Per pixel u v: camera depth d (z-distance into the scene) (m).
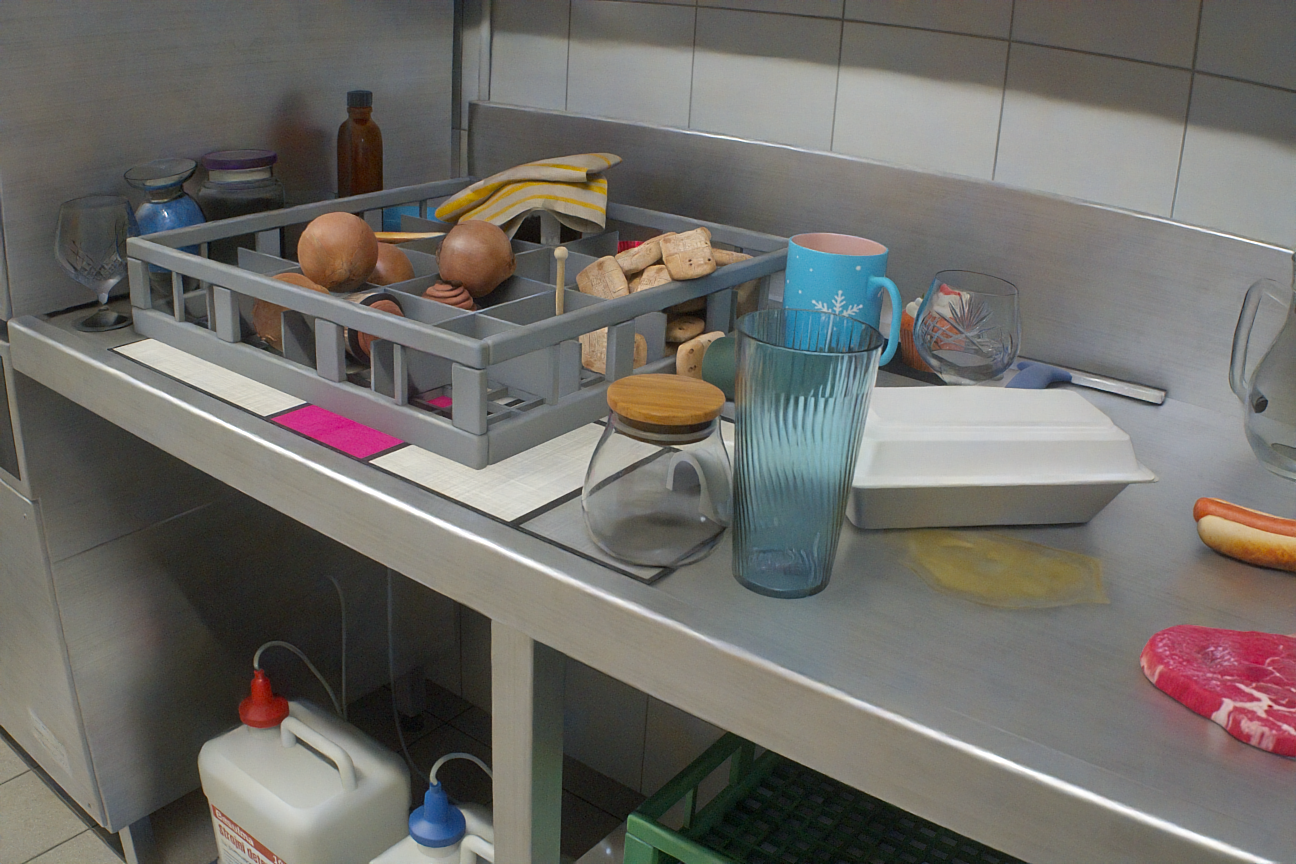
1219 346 1.050
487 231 1.058
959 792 0.555
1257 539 0.747
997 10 1.122
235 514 1.442
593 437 0.913
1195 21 1.000
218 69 1.233
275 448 0.840
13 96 1.040
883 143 1.250
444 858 1.211
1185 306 1.061
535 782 0.797
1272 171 0.998
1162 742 0.567
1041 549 0.775
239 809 1.315
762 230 1.338
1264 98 0.981
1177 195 1.066
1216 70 1.003
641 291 0.958
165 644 1.400
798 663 0.611
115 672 1.344
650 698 1.729
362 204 1.297
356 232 1.013
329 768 1.338
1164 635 0.640
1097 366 1.137
